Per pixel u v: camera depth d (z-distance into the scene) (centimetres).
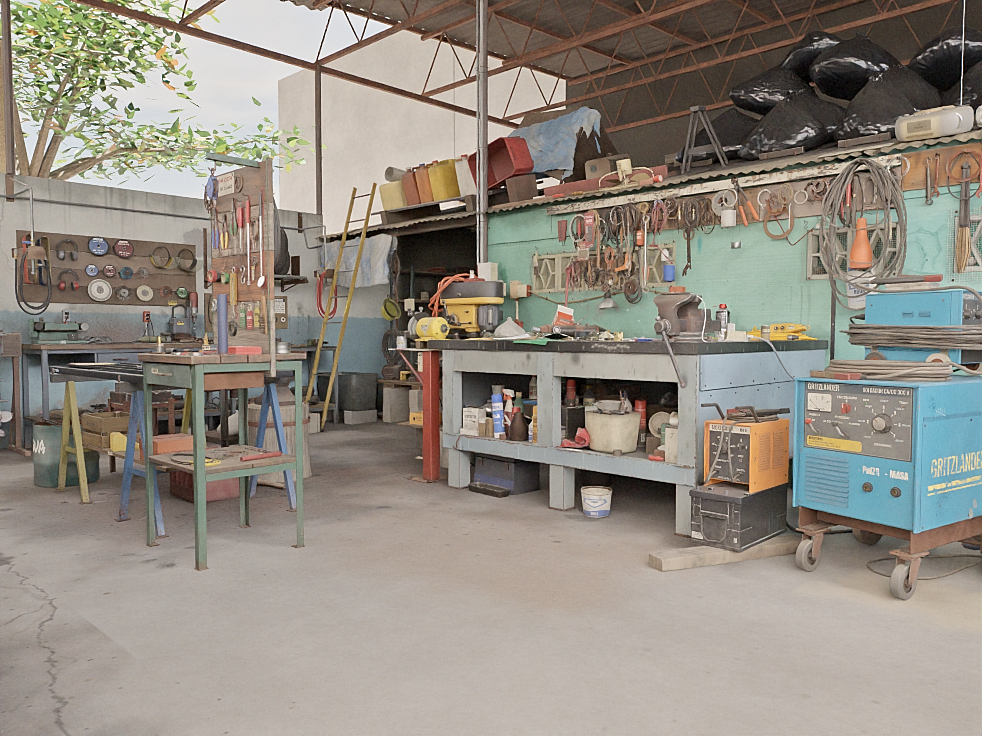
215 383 320.9
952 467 285.9
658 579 303.8
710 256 529.2
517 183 668.8
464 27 952.3
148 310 725.9
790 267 490.2
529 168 676.8
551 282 636.4
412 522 395.0
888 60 638.6
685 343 359.4
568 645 239.7
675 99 1057.7
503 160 702.5
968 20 810.0
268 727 189.9
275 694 207.2
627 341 401.1
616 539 362.5
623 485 490.7
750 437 328.3
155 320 731.0
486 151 667.9
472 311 621.3
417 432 586.9
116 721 192.8
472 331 627.1
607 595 285.3
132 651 235.1
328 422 834.7
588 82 1147.5
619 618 262.3
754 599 281.0
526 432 449.8
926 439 274.8
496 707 200.0
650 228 548.3
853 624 257.0
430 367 498.0
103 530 378.9
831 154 460.8
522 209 650.2
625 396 407.2
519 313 656.7
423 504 436.3
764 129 595.4
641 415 426.4
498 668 223.2
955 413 285.9
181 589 291.9
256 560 329.0
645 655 232.3
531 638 245.2
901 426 279.2
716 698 205.0
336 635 247.6
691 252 539.4
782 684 213.1
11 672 220.6
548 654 233.0
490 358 453.3
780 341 420.9
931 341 308.0
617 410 406.3
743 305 513.4
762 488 336.9
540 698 204.9
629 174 619.4
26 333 652.4
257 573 311.3
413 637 245.9
